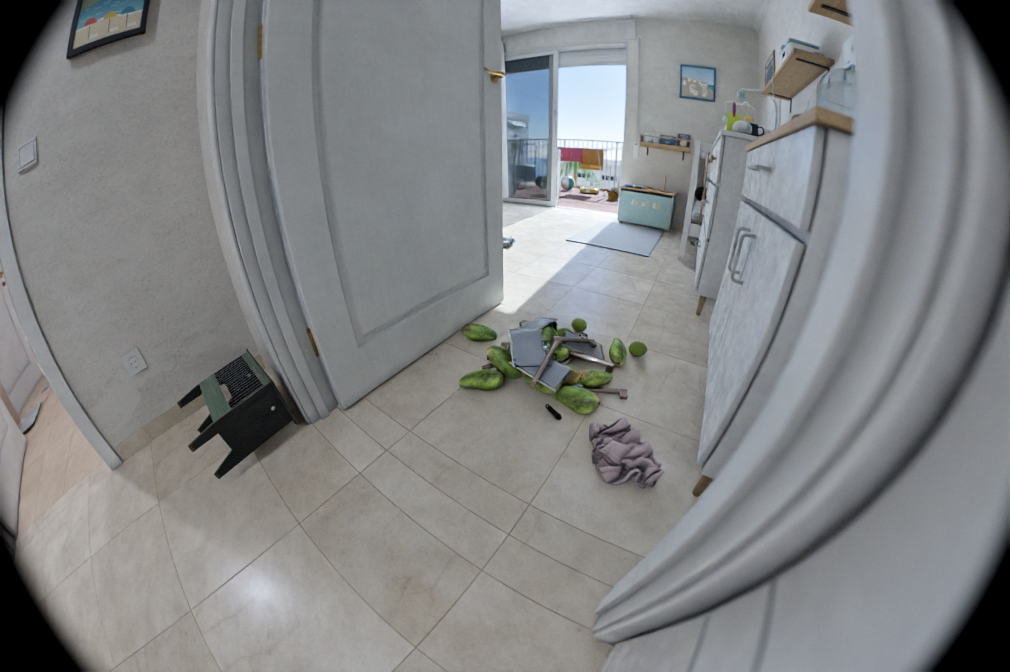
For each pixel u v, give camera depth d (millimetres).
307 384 775
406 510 620
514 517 615
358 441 788
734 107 986
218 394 627
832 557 68
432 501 646
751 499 150
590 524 590
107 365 462
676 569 216
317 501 607
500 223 1331
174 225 616
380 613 406
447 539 565
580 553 533
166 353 672
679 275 1895
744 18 1550
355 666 299
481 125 1047
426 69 748
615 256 2196
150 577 260
